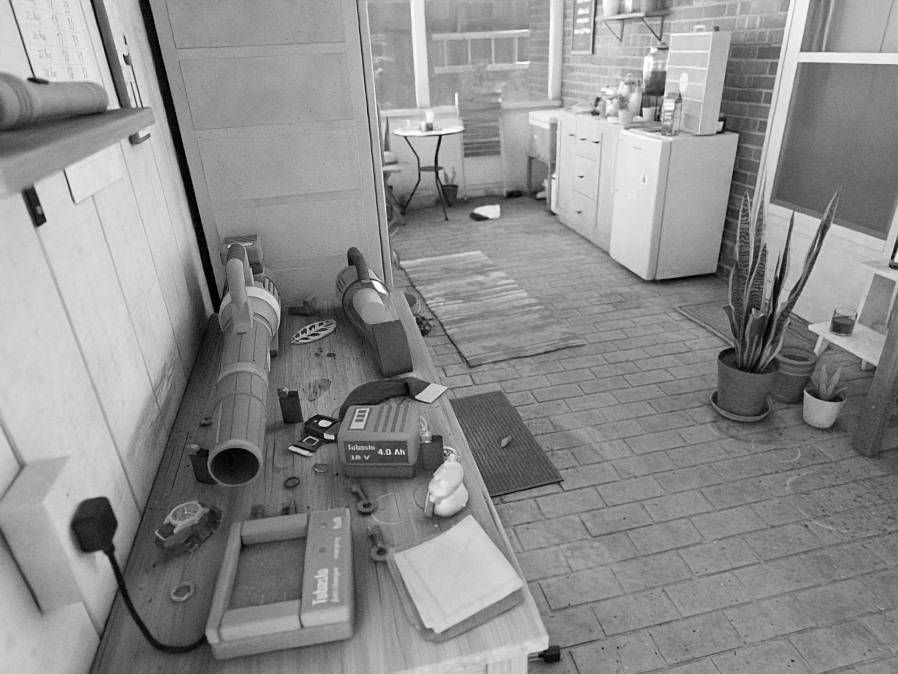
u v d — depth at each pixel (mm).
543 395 2503
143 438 841
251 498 814
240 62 1223
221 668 591
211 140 1273
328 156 1341
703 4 3426
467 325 3137
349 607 595
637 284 3577
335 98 1293
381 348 1091
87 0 865
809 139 2832
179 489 837
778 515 1833
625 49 4312
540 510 1897
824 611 1527
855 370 2582
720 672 1393
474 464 860
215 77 1224
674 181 3271
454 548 699
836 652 1425
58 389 615
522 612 635
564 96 5445
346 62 1268
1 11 607
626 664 1420
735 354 2361
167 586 685
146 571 706
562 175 4632
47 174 378
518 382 2608
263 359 992
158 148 1143
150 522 780
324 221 1402
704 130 3176
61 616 559
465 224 4899
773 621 1506
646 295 3416
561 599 1590
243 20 1193
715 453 2114
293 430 955
